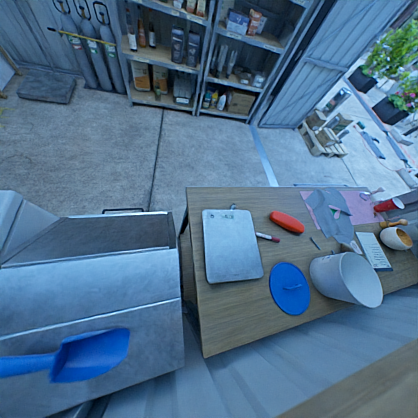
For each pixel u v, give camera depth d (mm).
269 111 2432
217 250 574
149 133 1962
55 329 380
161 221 740
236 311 527
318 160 2707
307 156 2673
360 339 508
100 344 386
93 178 1509
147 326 427
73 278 432
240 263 574
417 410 227
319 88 2300
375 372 302
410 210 971
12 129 1518
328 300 633
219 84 2442
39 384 337
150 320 435
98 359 373
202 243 603
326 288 596
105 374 368
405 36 4417
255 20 1559
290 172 2352
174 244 564
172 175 1766
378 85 6548
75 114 1795
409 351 342
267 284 597
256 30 1760
